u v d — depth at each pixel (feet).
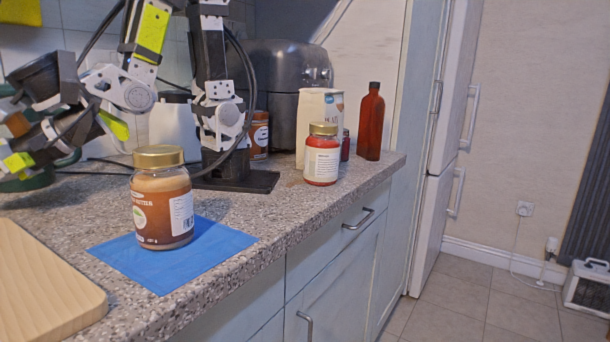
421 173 4.928
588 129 5.651
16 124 1.545
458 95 5.091
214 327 1.519
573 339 5.015
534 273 6.569
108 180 2.247
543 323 5.342
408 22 3.137
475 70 6.340
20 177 1.597
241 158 2.187
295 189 2.247
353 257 3.006
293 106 2.930
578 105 5.647
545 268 6.286
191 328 1.390
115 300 1.114
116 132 1.730
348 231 2.767
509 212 6.608
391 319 5.323
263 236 1.598
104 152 2.784
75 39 2.433
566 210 6.094
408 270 5.586
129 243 1.466
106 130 1.675
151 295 1.149
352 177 2.561
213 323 1.507
